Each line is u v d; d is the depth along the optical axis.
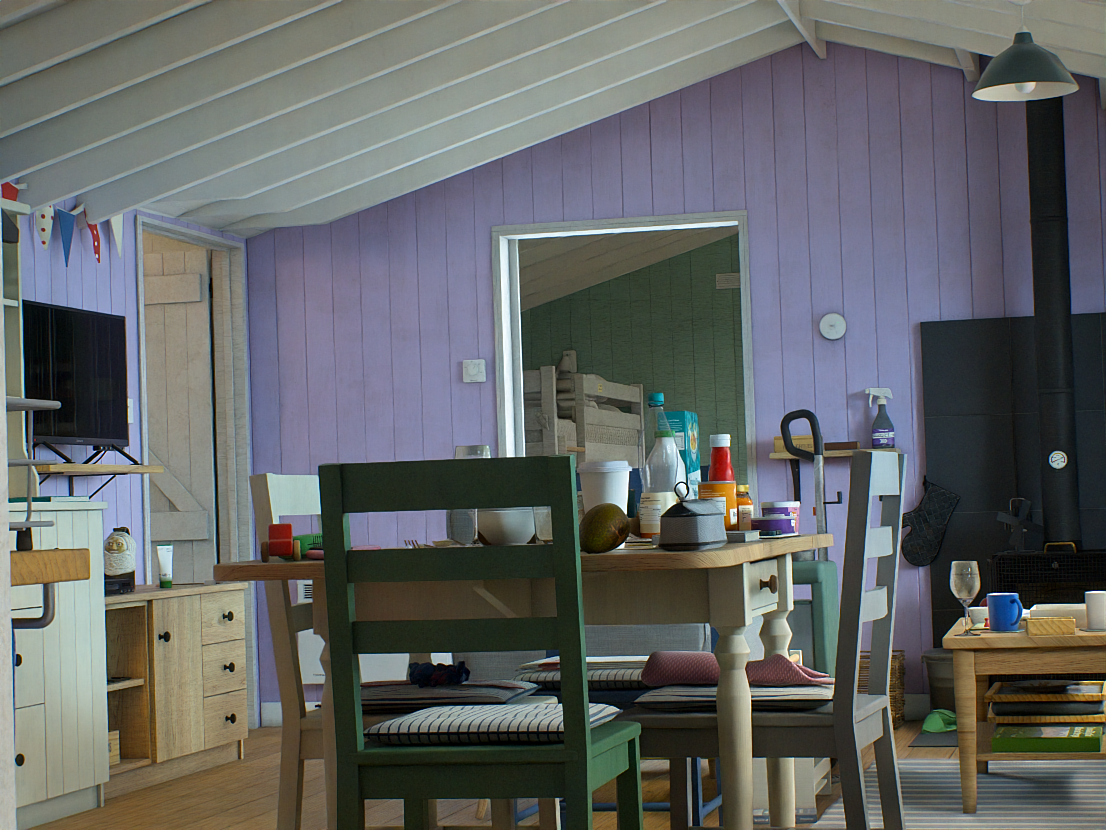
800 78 8.541
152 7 5.810
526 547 3.466
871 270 8.456
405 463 3.484
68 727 6.403
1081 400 8.229
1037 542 8.254
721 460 4.566
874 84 8.473
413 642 3.506
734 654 3.877
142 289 8.055
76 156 7.168
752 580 4.060
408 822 3.916
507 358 8.831
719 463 4.563
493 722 3.579
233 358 8.965
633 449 12.056
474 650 3.483
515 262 8.913
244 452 8.943
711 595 3.886
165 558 7.408
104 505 6.657
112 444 7.445
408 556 3.497
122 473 7.416
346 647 3.529
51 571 1.890
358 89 7.372
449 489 3.465
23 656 6.164
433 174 8.568
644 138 8.679
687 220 8.617
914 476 8.401
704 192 8.618
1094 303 8.259
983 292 8.355
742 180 8.583
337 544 3.518
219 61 6.628
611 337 12.388
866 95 8.480
